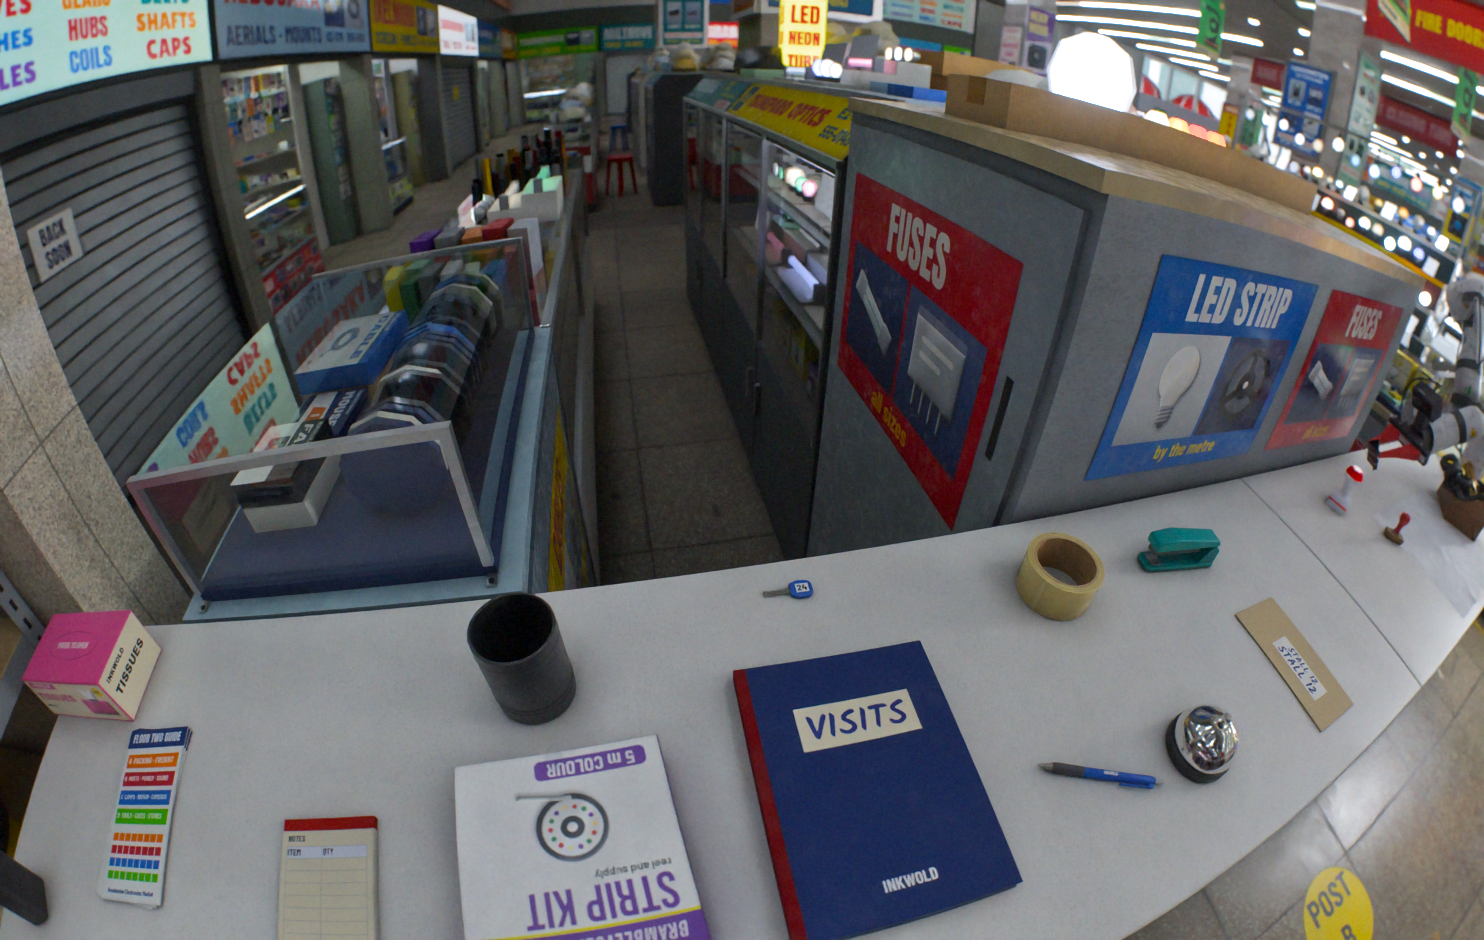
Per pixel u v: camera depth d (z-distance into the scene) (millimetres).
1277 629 590
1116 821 434
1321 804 1161
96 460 542
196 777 399
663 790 430
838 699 533
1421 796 1051
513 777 427
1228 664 560
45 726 590
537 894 355
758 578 670
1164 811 434
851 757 487
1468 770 1040
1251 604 630
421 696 523
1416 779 1108
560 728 513
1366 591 632
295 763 441
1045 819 445
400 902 364
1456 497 744
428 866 394
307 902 336
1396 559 685
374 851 390
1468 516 717
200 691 476
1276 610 616
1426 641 538
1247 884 1040
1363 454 958
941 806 448
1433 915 714
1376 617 590
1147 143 749
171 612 692
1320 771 430
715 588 657
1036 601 628
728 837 443
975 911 386
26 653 409
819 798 457
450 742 489
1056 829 436
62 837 281
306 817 402
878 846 423
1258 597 639
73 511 486
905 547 714
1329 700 496
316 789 426
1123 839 420
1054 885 396
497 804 407
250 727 459
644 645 593
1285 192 841
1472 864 762
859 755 488
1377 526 756
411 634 581
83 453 513
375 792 437
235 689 489
